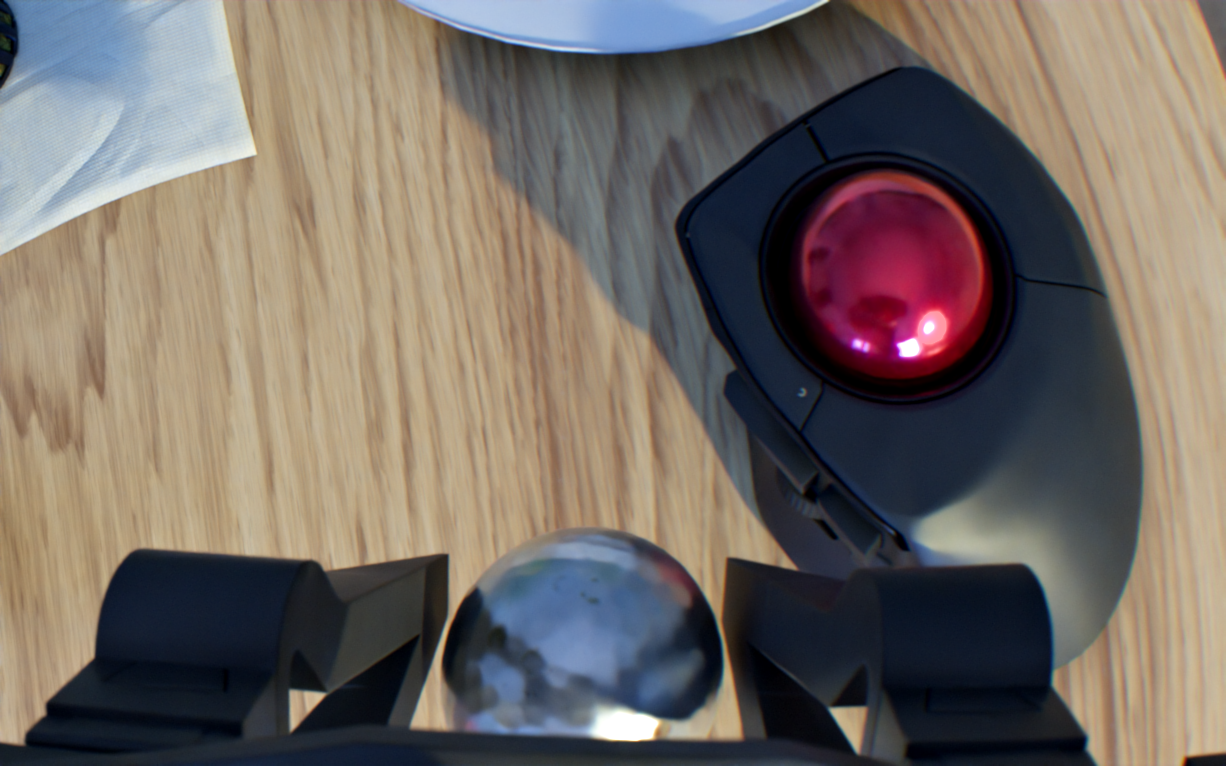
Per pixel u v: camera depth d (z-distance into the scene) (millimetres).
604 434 255
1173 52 165
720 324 208
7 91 375
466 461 276
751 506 232
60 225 359
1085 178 183
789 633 126
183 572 127
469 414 277
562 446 262
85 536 345
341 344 299
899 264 176
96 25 355
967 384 176
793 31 228
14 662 358
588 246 260
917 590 94
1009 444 167
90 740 109
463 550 275
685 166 245
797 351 195
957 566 96
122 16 349
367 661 146
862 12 217
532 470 266
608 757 68
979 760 77
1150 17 169
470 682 161
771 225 206
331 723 159
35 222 364
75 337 353
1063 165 186
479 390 275
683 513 242
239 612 121
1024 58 191
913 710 87
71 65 360
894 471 178
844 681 104
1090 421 165
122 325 342
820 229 190
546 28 250
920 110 196
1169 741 162
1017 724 79
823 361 196
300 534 303
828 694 109
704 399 241
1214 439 160
